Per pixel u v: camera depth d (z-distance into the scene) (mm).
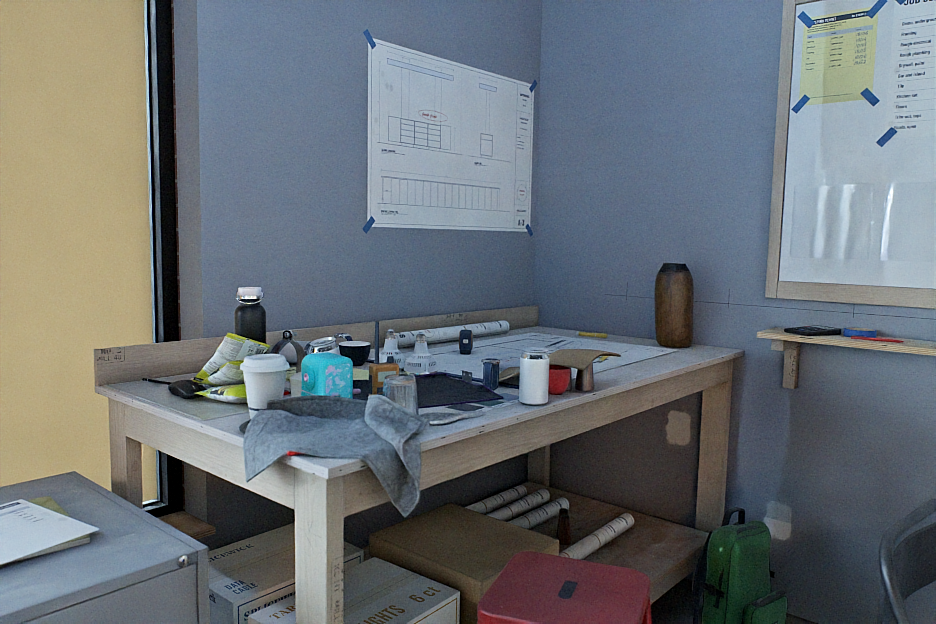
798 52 2356
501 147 2888
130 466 1721
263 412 1373
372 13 2337
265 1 2042
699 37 2584
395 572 1755
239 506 2117
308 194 2208
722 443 2550
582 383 1798
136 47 1959
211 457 1444
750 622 2169
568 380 1737
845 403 2349
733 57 2510
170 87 1995
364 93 2340
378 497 1294
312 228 2230
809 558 2455
